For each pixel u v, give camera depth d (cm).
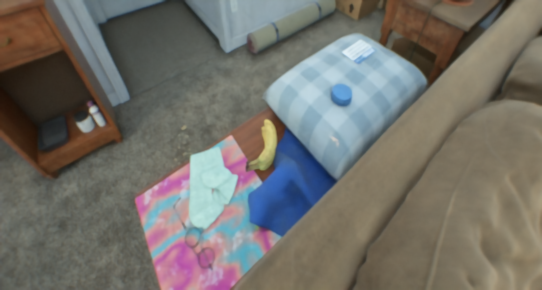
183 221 67.8
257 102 176.8
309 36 233.3
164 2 272.1
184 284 58.6
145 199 71.5
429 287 30.1
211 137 156.4
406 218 37.9
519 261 38.1
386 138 45.5
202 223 66.4
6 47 96.3
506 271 36.2
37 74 130.5
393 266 33.4
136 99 177.1
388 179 42.1
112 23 242.3
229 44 211.3
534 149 40.9
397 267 33.1
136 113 168.4
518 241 37.8
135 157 146.3
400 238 35.8
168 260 61.7
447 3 96.7
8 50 97.1
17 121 124.2
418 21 102.9
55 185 134.6
